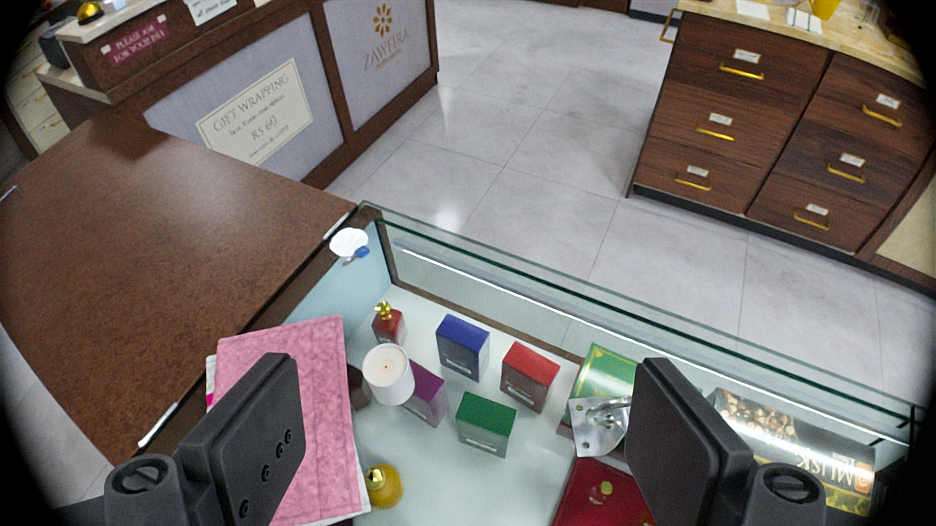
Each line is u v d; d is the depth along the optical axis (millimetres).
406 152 2312
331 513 444
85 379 573
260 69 1539
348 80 2001
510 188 2097
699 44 1388
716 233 1864
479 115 2522
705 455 72
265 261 713
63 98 1264
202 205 811
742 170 1624
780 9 1295
